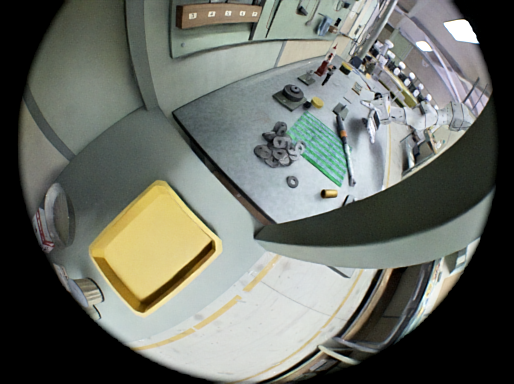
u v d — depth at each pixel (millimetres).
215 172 1022
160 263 154
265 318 590
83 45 83
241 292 711
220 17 246
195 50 306
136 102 289
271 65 683
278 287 780
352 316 559
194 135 392
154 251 162
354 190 429
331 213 97
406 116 509
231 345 345
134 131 263
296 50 745
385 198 55
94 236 120
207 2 213
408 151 2031
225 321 521
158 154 257
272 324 554
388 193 55
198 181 254
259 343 395
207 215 227
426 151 1797
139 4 112
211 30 291
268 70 681
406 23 2124
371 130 494
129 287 98
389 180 1708
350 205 82
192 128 402
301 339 428
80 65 102
